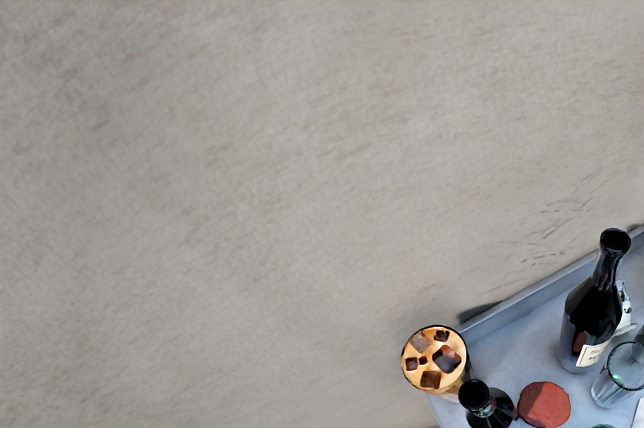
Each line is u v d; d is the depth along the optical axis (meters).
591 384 0.468
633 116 0.349
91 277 0.083
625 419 0.433
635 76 0.299
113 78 0.051
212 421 0.253
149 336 0.141
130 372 0.134
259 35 0.099
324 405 0.401
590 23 0.221
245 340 0.230
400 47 0.161
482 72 0.211
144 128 0.078
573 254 0.523
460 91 0.213
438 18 0.160
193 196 0.126
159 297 0.136
